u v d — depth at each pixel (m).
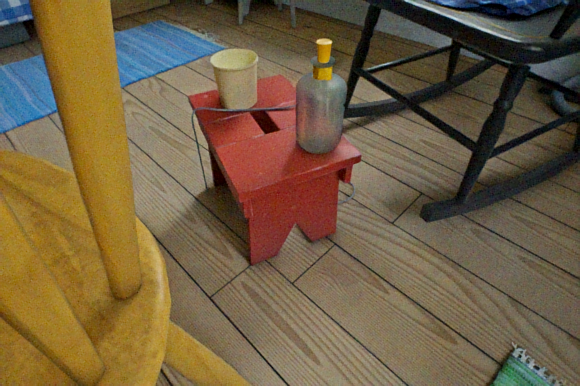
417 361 0.602
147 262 0.237
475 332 0.635
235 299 0.696
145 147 1.078
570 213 0.836
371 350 0.618
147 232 0.260
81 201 0.282
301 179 0.591
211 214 0.865
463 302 0.678
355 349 0.619
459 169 0.963
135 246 0.187
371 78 0.920
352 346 0.623
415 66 1.440
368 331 0.643
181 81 1.394
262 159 0.611
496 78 1.350
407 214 0.848
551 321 0.645
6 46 1.738
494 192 0.822
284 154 0.620
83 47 0.096
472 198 0.791
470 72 1.242
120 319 0.208
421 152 1.022
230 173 0.586
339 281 0.721
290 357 0.612
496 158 0.994
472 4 0.655
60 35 0.092
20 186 0.298
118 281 0.200
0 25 1.539
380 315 0.665
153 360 0.192
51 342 0.121
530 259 0.745
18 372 0.188
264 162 0.605
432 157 1.004
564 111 1.123
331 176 0.669
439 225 0.821
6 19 1.547
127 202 0.155
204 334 0.646
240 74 0.673
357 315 0.667
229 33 1.769
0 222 0.075
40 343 0.119
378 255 0.764
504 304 0.672
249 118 0.709
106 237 0.164
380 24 1.724
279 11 2.010
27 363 0.191
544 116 1.147
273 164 0.600
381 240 0.793
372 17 0.871
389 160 0.999
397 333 0.639
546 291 0.690
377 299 0.689
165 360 0.271
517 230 0.803
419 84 1.328
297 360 0.608
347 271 0.738
